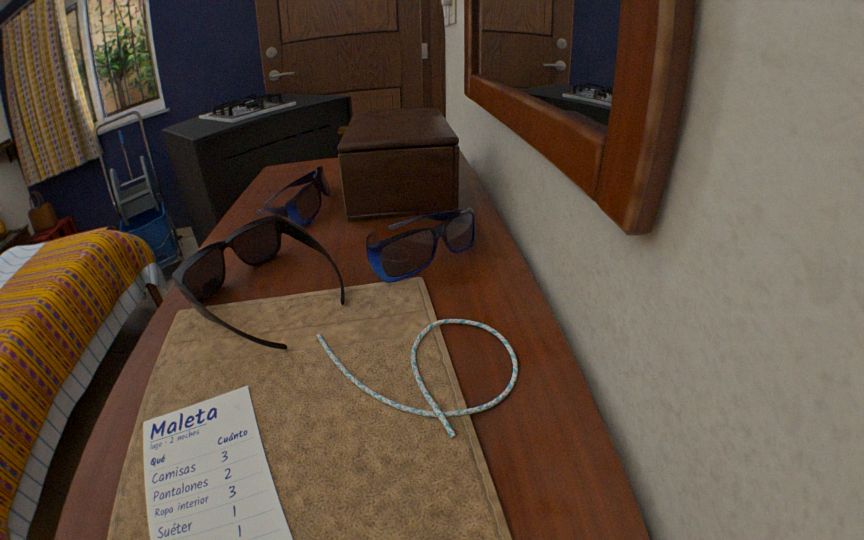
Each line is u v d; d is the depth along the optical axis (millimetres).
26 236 1568
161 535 158
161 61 1557
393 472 216
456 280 389
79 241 1169
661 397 202
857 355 66
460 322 332
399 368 289
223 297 373
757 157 114
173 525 166
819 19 55
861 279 65
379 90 1760
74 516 150
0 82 1152
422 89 1792
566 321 359
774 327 113
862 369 63
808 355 92
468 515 191
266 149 1123
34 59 1108
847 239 71
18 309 772
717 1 105
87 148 1699
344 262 422
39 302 823
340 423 247
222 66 1670
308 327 328
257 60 1691
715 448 145
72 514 151
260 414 249
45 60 1162
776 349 111
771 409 110
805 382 92
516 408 259
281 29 1465
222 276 385
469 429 242
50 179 1784
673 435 185
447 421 241
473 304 357
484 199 555
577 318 333
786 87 86
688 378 176
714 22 113
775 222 110
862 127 54
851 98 55
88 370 991
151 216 1854
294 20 1449
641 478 215
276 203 573
